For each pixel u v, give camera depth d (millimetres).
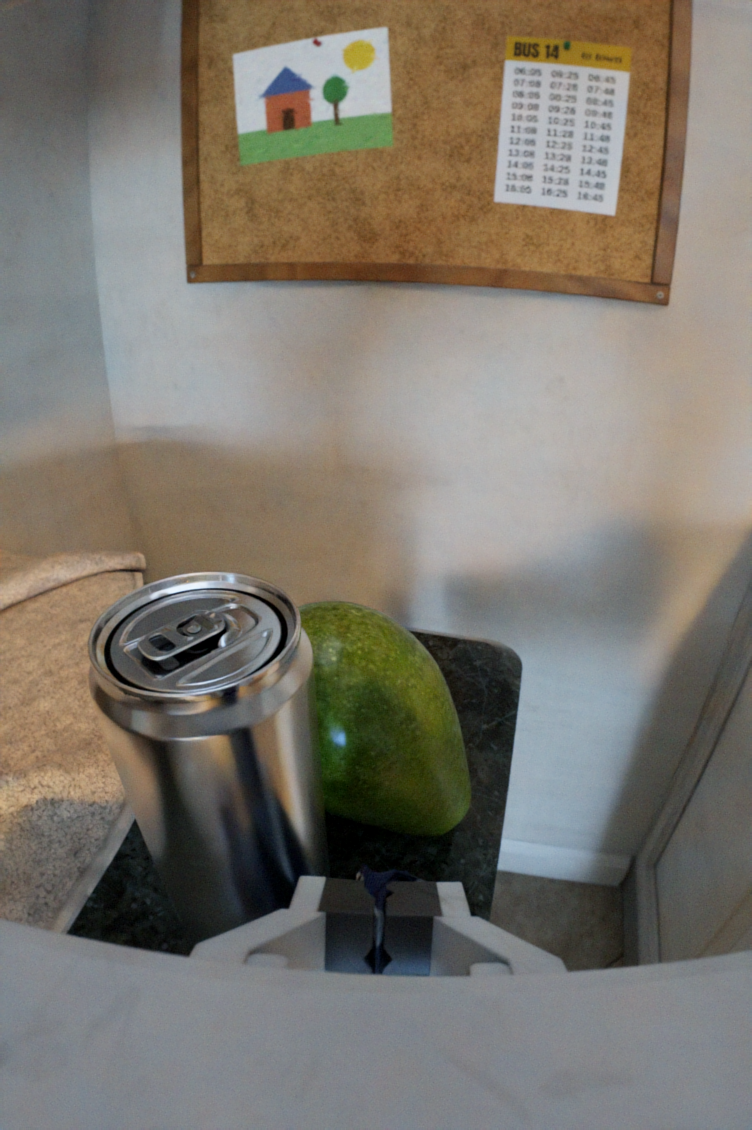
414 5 540
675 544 784
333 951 91
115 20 607
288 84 612
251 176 678
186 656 139
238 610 157
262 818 144
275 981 58
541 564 848
